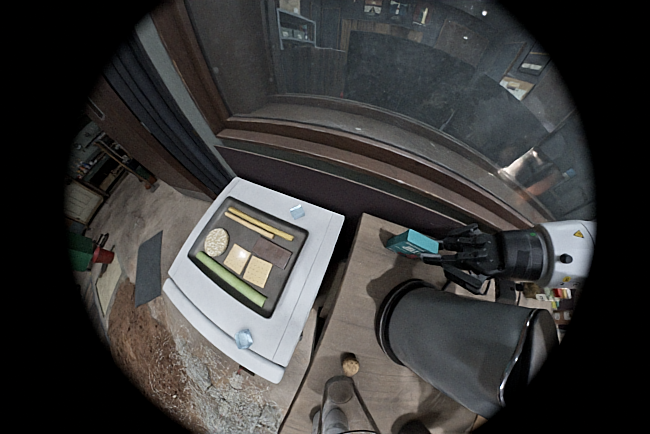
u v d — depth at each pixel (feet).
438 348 0.235
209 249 0.868
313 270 0.929
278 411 1.119
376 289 0.715
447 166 0.609
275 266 0.908
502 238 0.298
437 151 0.874
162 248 2.877
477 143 1.262
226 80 0.646
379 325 0.556
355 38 0.915
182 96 0.529
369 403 0.315
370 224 0.954
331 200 1.142
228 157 1.128
